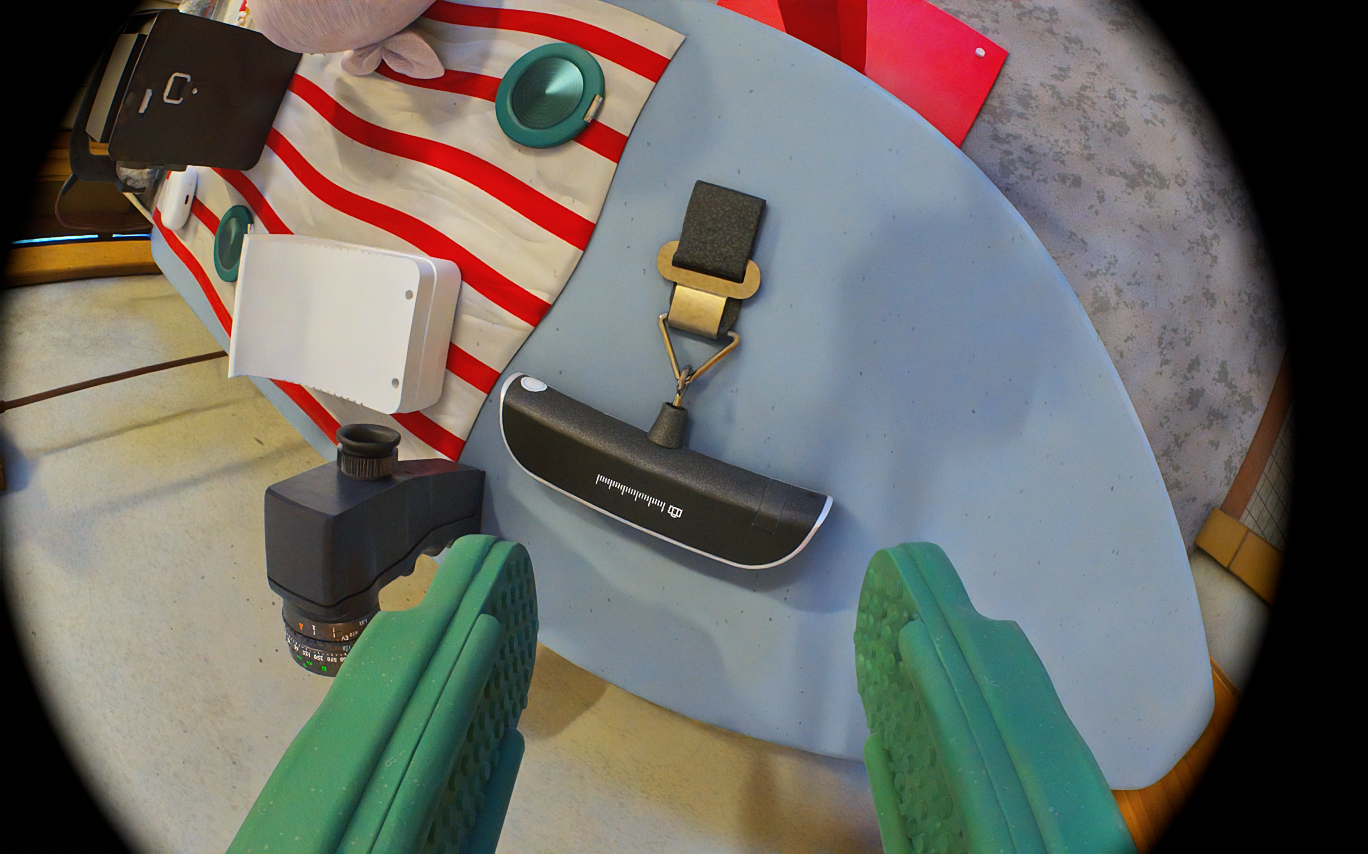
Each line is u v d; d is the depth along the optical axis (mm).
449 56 287
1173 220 763
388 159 311
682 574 297
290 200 342
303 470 490
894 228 237
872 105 228
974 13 829
